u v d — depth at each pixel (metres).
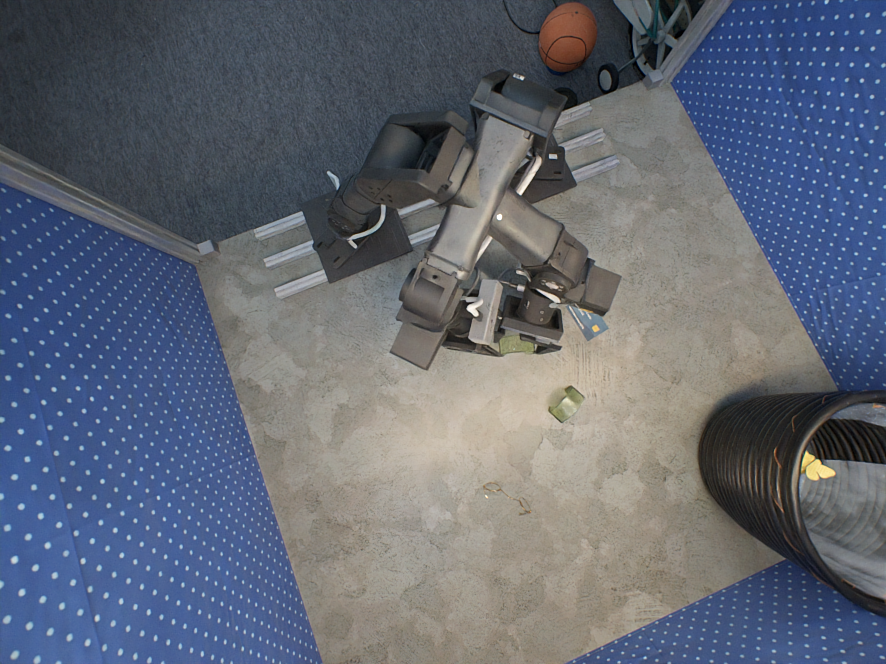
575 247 0.497
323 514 0.748
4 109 1.725
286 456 0.764
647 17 1.529
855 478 0.675
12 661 0.312
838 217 0.663
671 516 0.748
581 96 1.736
